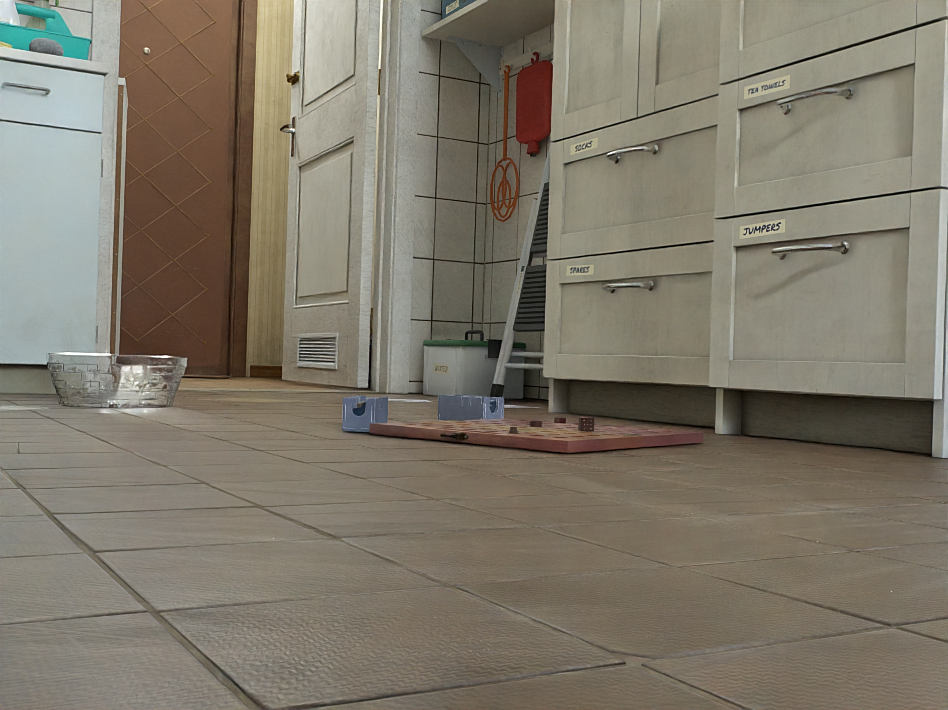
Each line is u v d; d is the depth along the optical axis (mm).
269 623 468
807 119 1734
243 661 409
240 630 455
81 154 2665
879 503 971
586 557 653
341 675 394
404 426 1565
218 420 1852
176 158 5084
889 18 1590
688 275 2103
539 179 3392
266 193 5278
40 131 2617
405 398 3138
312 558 620
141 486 924
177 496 866
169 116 5064
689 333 2096
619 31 2320
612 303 2315
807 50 1728
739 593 561
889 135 1594
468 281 3647
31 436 1397
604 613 507
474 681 393
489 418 1870
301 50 4270
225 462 1147
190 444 1354
